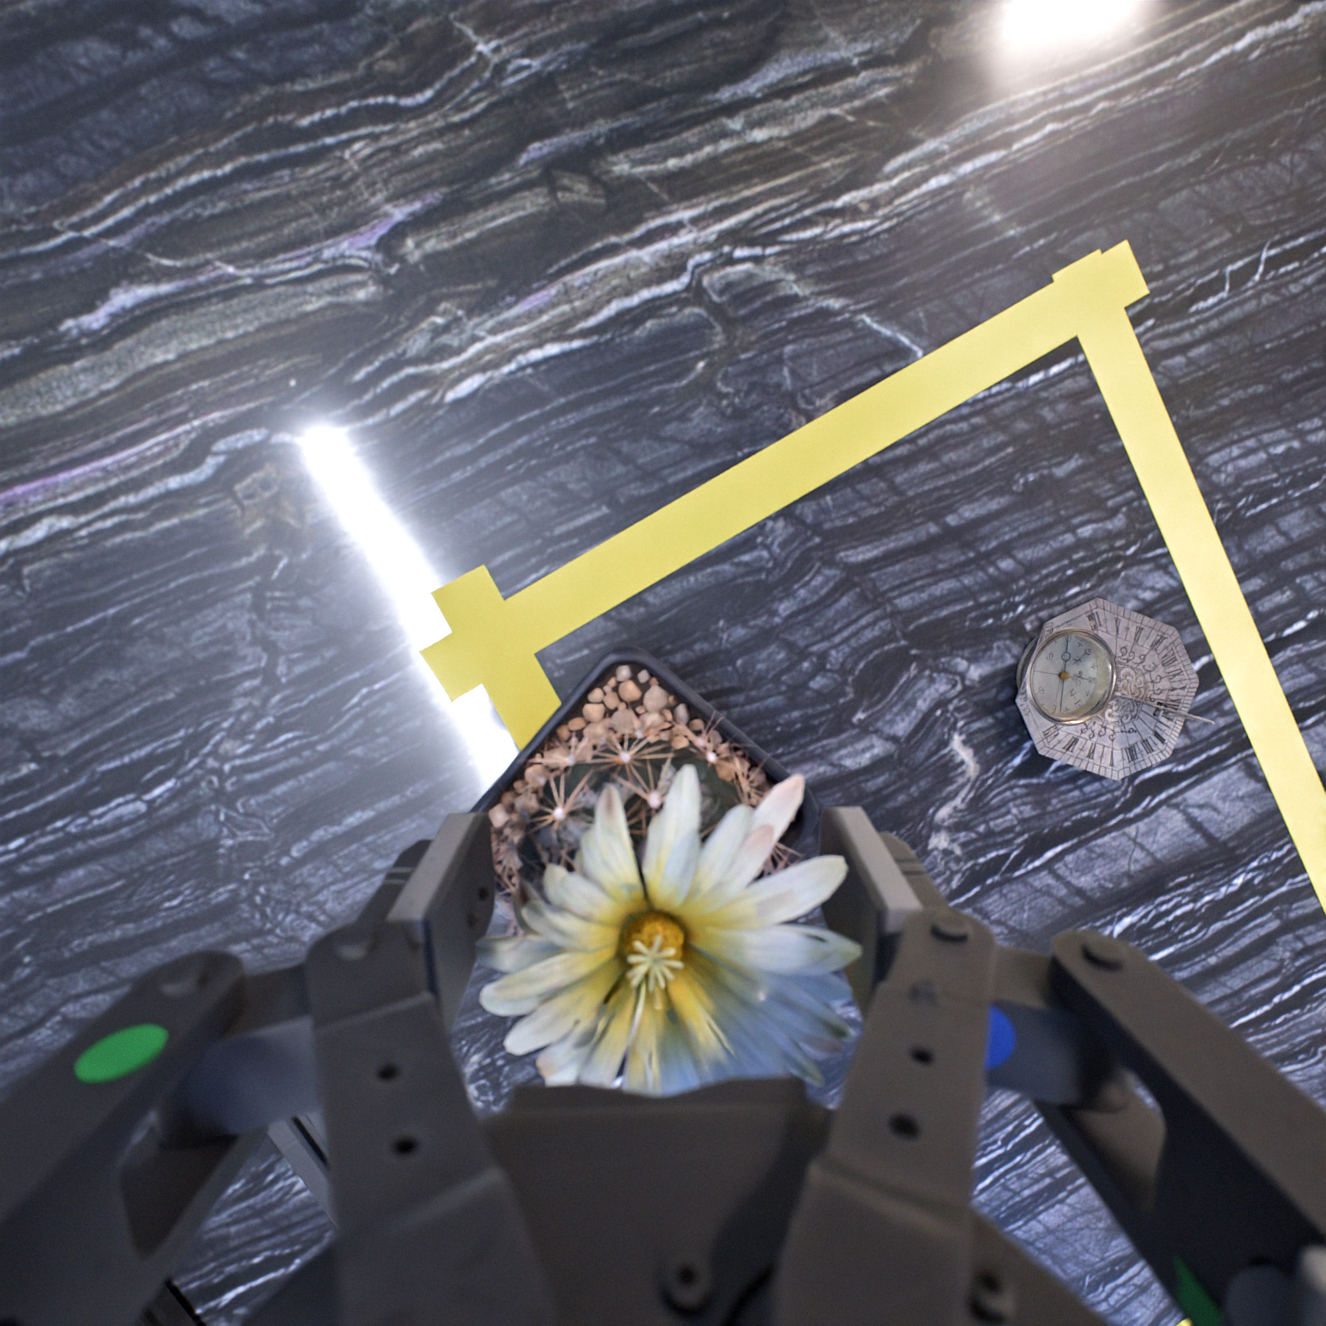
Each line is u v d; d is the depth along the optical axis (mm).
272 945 235
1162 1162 77
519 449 228
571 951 126
